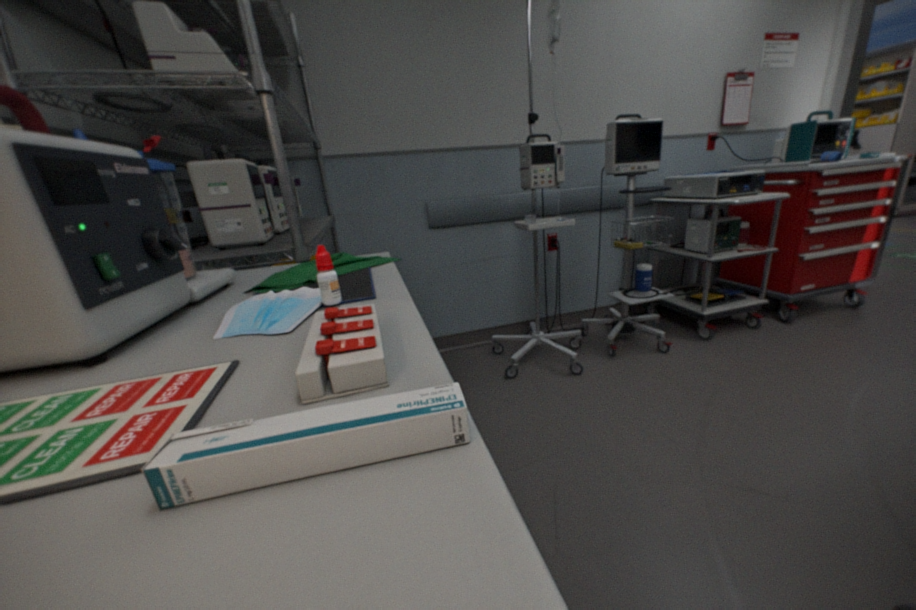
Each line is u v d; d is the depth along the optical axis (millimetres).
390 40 1895
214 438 206
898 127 5242
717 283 2859
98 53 1072
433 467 209
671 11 2272
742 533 1107
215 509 193
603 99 2304
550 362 2201
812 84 2723
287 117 1250
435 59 1978
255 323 453
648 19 2245
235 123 1293
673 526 1143
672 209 2680
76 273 357
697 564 1032
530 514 1222
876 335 2209
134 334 469
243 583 155
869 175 2293
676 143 2538
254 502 195
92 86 714
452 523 174
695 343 2284
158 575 162
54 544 182
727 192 2131
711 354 2139
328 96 1886
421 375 312
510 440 1576
